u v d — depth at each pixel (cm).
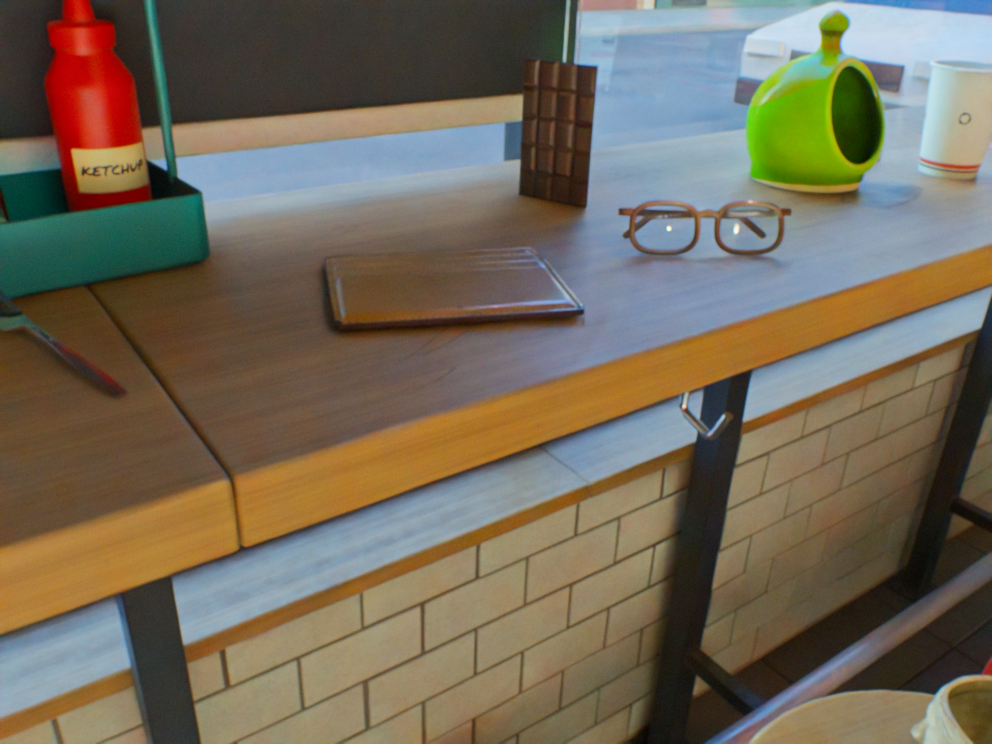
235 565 89.3
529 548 106.1
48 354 47.9
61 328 51.0
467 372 47.4
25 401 43.1
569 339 51.6
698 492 115.1
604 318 54.6
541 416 47.4
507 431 46.3
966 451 158.5
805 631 164.4
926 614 133.1
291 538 93.5
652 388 52.1
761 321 55.9
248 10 69.4
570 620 117.4
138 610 69.8
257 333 51.1
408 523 96.5
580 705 127.5
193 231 59.9
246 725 90.4
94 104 58.3
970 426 156.2
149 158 68.7
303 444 40.3
